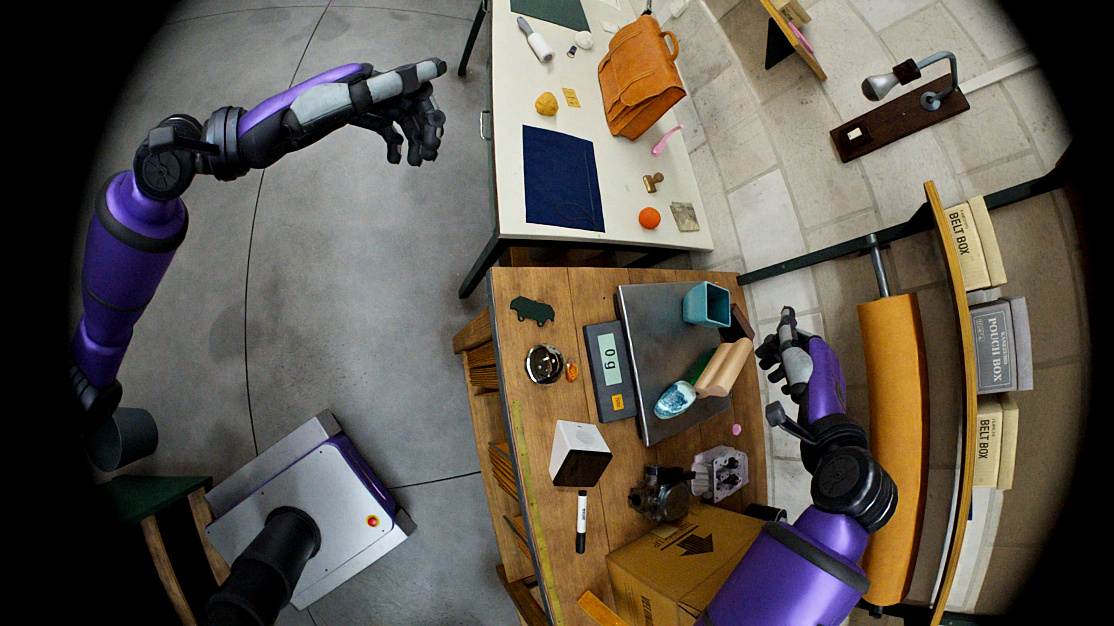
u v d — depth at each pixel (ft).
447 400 4.235
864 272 2.145
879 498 0.715
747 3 2.478
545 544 1.753
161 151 0.355
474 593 3.739
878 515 0.715
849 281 2.270
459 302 4.568
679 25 3.383
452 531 3.852
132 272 0.503
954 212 1.085
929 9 1.012
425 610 3.314
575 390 2.062
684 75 3.514
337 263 3.742
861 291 2.182
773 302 2.960
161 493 1.394
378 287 4.005
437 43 4.981
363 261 3.940
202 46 2.296
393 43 4.493
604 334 2.128
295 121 0.769
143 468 1.618
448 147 4.837
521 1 2.835
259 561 1.344
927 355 1.696
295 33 3.419
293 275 3.390
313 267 3.555
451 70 5.063
